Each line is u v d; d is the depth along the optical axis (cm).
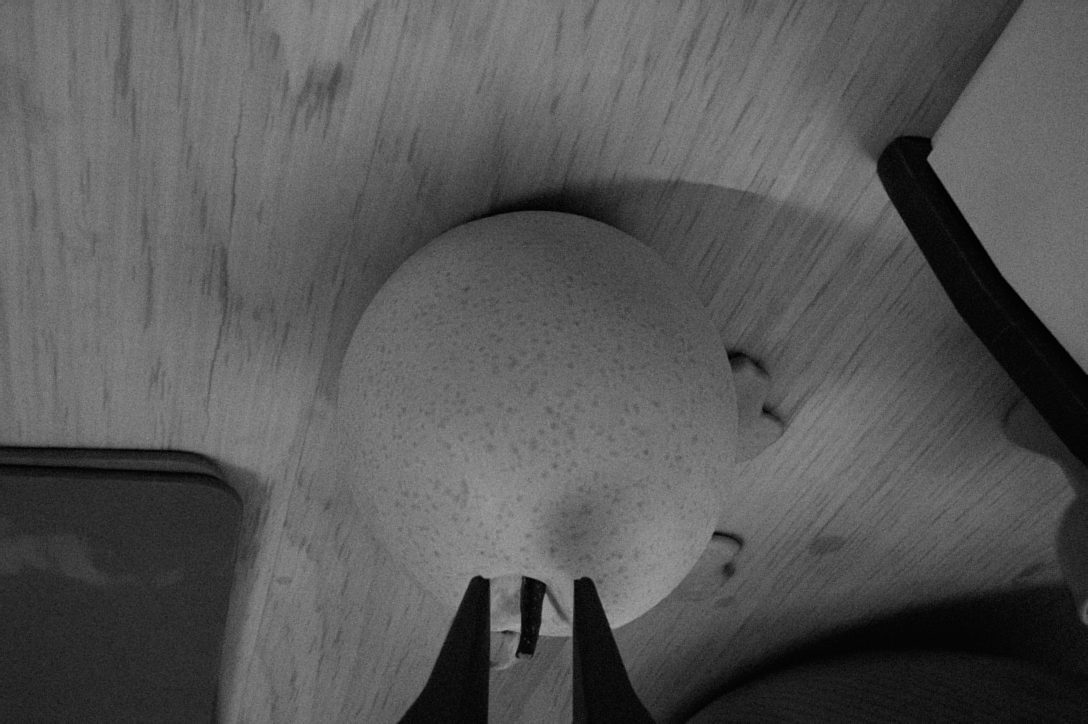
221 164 22.3
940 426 33.2
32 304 24.5
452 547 20.5
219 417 28.3
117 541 30.5
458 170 23.3
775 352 29.4
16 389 26.5
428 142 22.6
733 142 23.7
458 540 20.3
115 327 25.4
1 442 27.9
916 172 23.4
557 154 23.3
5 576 31.0
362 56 20.9
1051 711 36.9
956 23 22.1
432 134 22.5
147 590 32.6
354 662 39.7
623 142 23.3
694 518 21.1
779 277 27.2
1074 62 19.8
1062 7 20.1
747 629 42.1
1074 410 20.0
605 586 20.5
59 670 35.5
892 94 23.3
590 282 20.9
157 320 25.4
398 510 21.0
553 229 22.0
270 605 35.9
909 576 40.5
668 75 22.2
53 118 21.0
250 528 32.3
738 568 38.3
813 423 32.2
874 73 22.8
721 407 21.8
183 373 26.9
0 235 22.9
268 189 23.0
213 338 26.1
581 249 21.5
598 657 16.2
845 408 31.8
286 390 27.9
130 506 29.3
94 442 28.4
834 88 23.0
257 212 23.4
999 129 21.5
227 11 19.8
